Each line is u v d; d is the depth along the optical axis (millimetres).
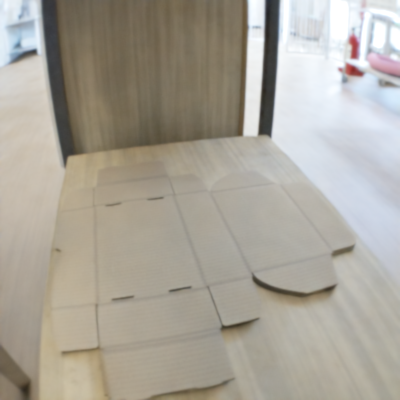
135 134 969
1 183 1071
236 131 1036
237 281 493
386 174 1097
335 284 478
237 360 391
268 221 611
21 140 1385
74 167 812
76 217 626
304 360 382
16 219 896
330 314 441
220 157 839
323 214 625
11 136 1439
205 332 419
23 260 757
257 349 403
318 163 1153
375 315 428
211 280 496
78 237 578
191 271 512
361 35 2411
